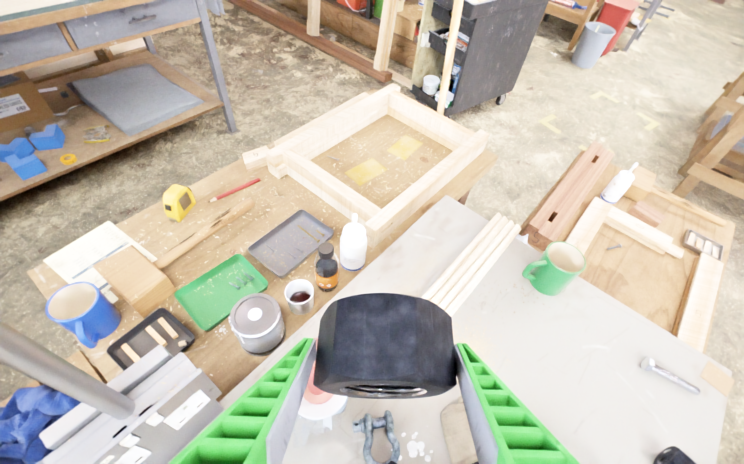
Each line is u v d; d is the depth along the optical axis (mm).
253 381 626
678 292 1125
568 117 2879
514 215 2140
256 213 948
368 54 3204
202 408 446
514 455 87
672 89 3363
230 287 807
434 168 1022
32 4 1338
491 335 723
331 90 2781
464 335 717
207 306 774
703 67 3744
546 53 3580
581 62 3423
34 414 828
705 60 3863
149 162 2116
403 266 805
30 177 1671
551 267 734
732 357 1700
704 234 1298
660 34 4208
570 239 1175
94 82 2067
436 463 576
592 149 1435
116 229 874
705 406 676
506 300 777
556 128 2762
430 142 1211
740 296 1930
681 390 691
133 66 2256
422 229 877
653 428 642
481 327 731
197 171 2109
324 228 928
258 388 113
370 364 121
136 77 2204
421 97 2540
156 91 2152
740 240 2197
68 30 1462
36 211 1824
